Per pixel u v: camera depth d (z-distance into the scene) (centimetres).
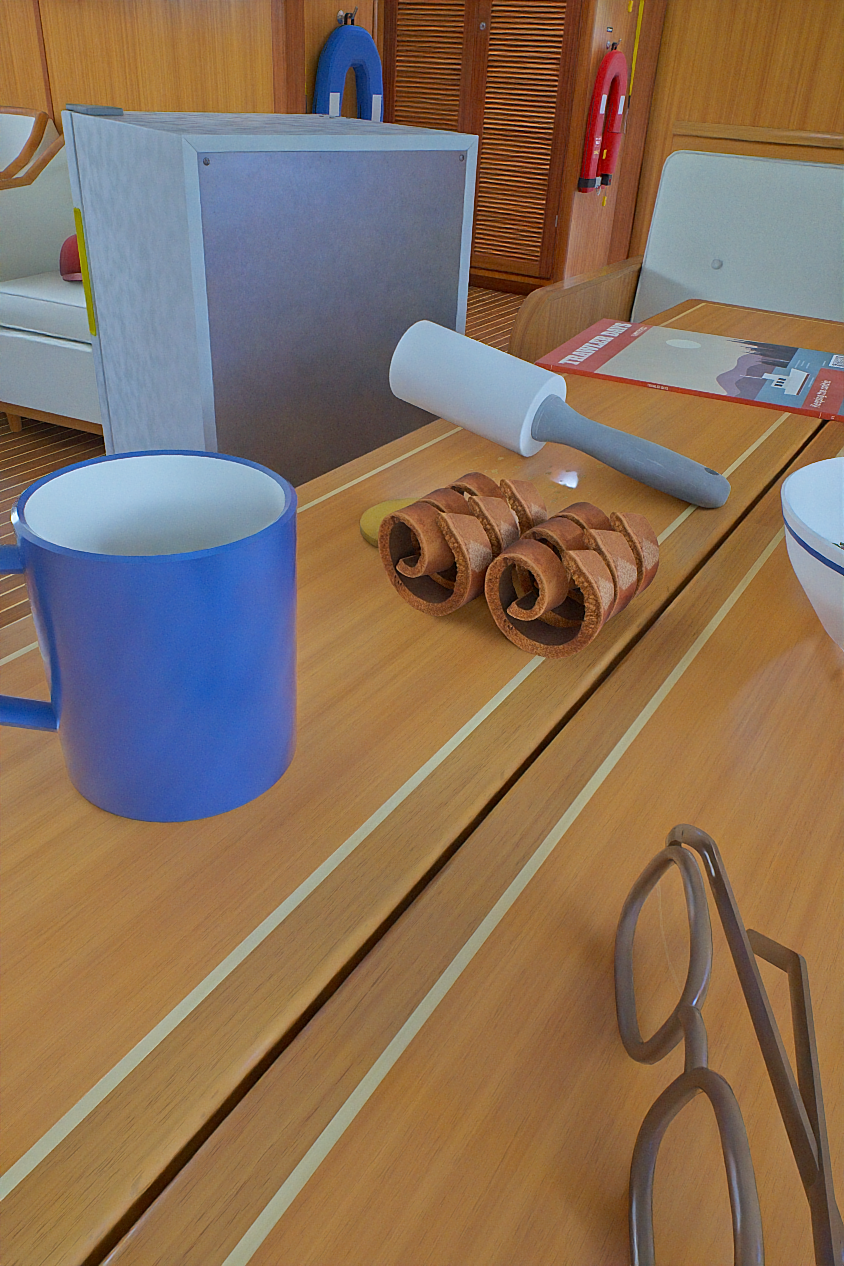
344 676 37.3
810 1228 20.2
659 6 187.5
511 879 28.5
